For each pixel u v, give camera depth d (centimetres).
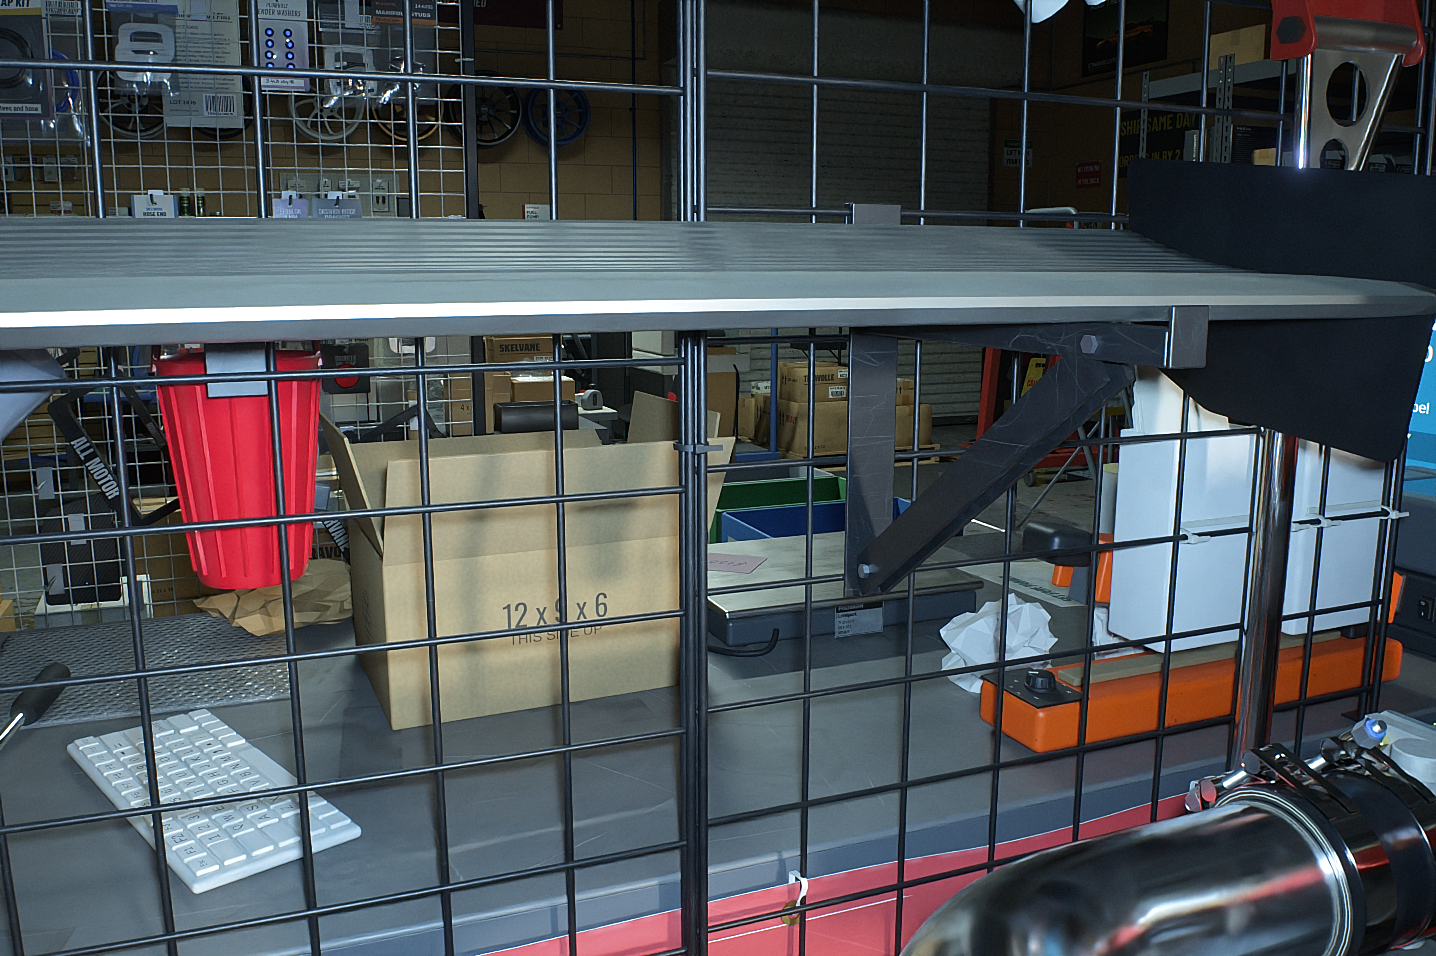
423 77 58.6
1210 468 84.7
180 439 61.4
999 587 143.8
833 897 78.9
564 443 133.9
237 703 105.3
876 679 111.8
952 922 40.3
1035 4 83.4
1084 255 66.6
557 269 49.8
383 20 233.2
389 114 757.0
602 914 73.8
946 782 89.1
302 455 64.1
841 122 874.1
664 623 108.6
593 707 104.8
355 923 69.6
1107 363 51.9
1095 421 852.0
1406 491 119.7
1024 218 73.6
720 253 57.7
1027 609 108.8
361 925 69.4
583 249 55.9
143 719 59.0
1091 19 893.3
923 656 118.3
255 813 80.8
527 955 71.0
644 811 84.6
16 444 704.1
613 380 845.1
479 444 130.5
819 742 96.9
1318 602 91.5
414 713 99.8
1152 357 47.2
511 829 81.7
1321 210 60.7
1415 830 48.2
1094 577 81.1
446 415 302.3
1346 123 82.7
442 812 65.9
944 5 895.4
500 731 99.3
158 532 57.5
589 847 79.2
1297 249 62.4
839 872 78.9
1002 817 85.0
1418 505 115.5
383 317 35.8
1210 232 68.2
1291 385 63.5
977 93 70.8
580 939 72.3
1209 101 494.2
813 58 66.9
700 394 66.6
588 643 105.7
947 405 951.2
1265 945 44.3
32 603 445.4
